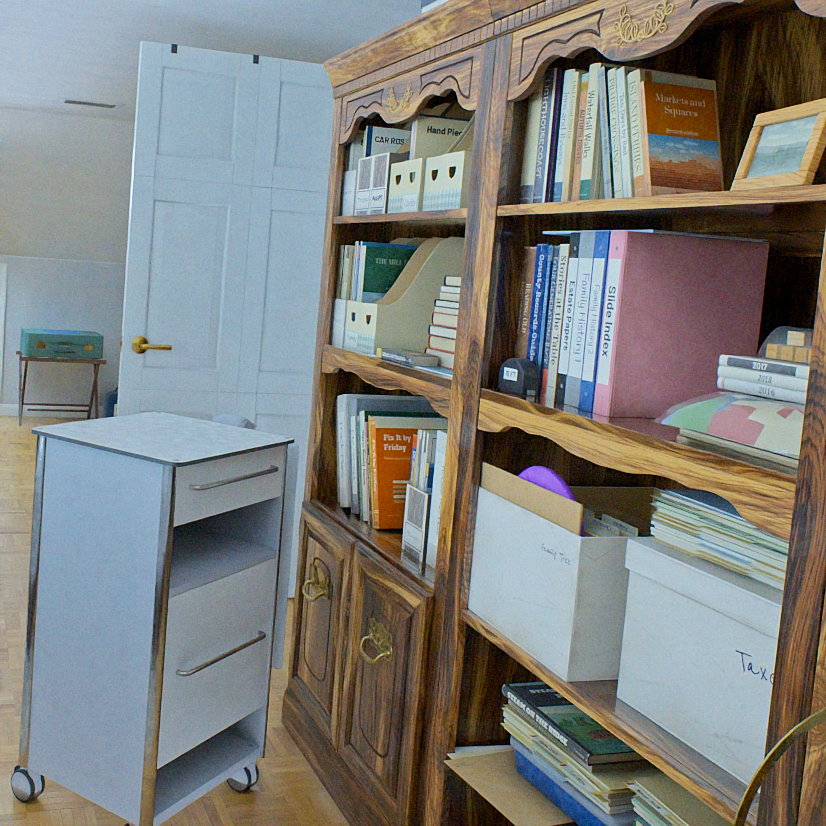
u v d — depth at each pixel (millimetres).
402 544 2192
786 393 1270
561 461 1889
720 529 1345
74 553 2097
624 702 1458
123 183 6617
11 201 6635
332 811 2266
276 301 3546
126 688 2014
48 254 7150
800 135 1182
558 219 1739
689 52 1883
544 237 1834
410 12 3111
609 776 1573
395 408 2517
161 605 1947
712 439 1353
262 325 3541
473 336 1817
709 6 1279
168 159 3390
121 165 6471
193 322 3469
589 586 1512
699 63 1891
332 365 2498
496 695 1898
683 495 1451
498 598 1722
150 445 2061
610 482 1924
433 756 1886
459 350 1865
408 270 2436
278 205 3513
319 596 2393
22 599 3483
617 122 1541
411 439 2384
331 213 2549
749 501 1175
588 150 1608
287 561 2383
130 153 6388
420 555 2106
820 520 1075
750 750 1234
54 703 2143
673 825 1367
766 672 1216
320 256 3576
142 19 3455
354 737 2199
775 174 1207
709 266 1537
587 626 1518
